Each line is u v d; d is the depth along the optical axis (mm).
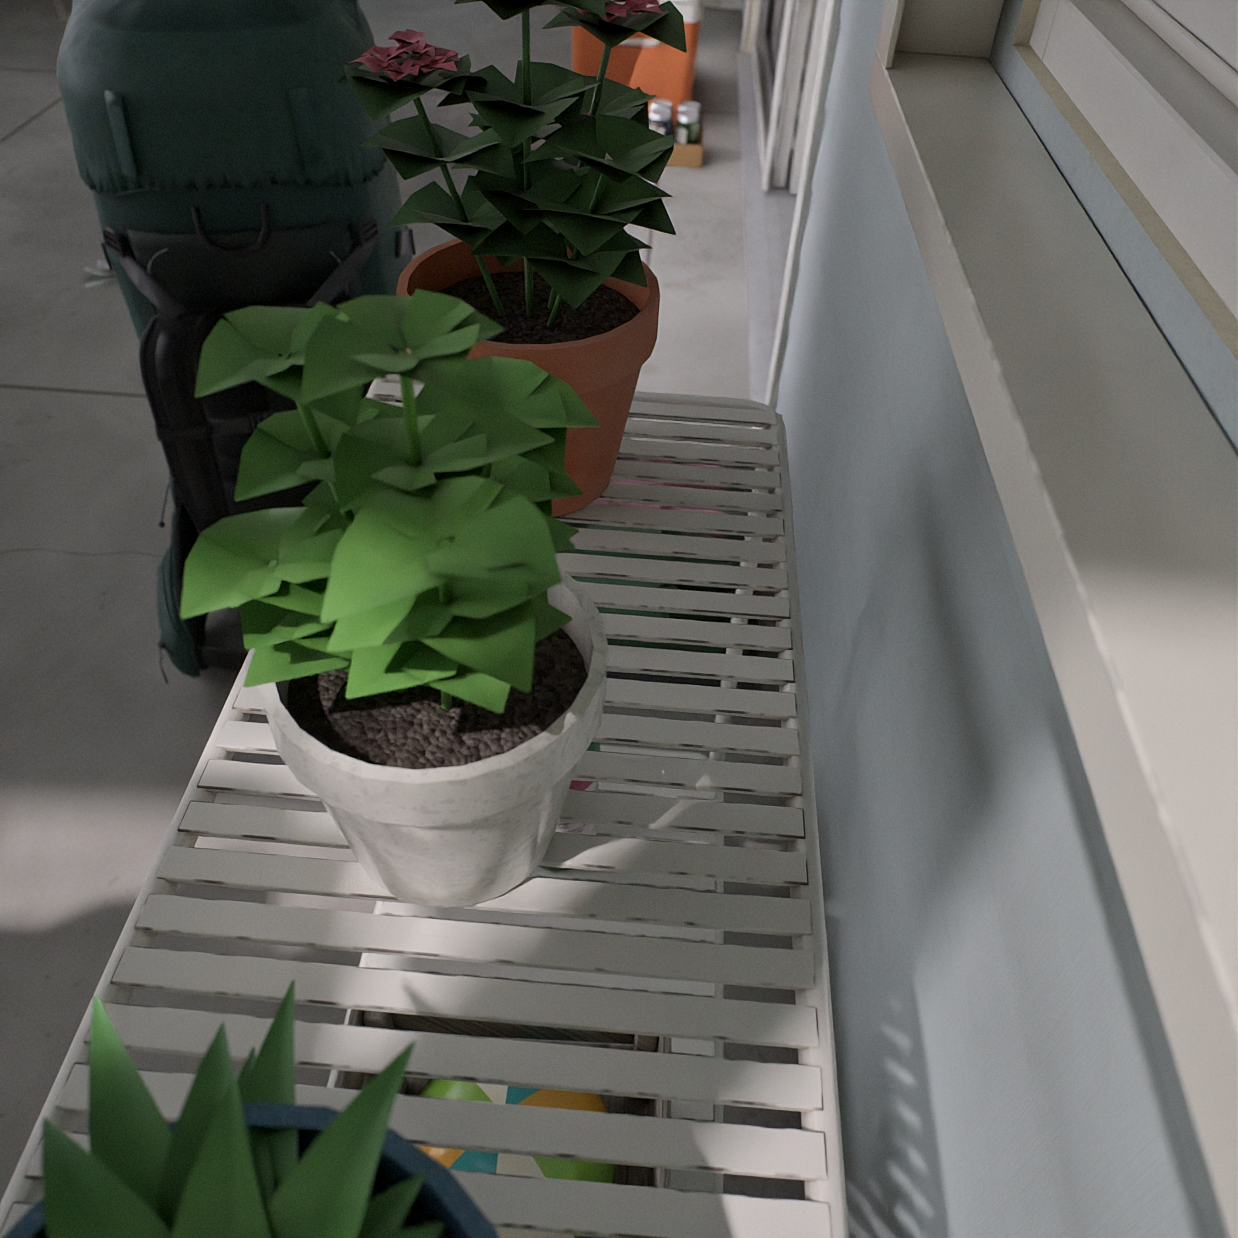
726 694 576
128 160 1012
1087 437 373
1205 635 301
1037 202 530
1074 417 383
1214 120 457
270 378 343
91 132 1008
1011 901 544
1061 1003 475
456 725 422
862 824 916
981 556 647
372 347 331
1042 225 509
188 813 505
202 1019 432
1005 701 583
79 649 1483
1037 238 497
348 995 442
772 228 2613
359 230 1131
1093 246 494
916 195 565
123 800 1301
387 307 348
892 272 967
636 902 480
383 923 467
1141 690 284
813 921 478
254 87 985
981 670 626
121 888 1212
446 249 657
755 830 512
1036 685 543
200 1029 428
